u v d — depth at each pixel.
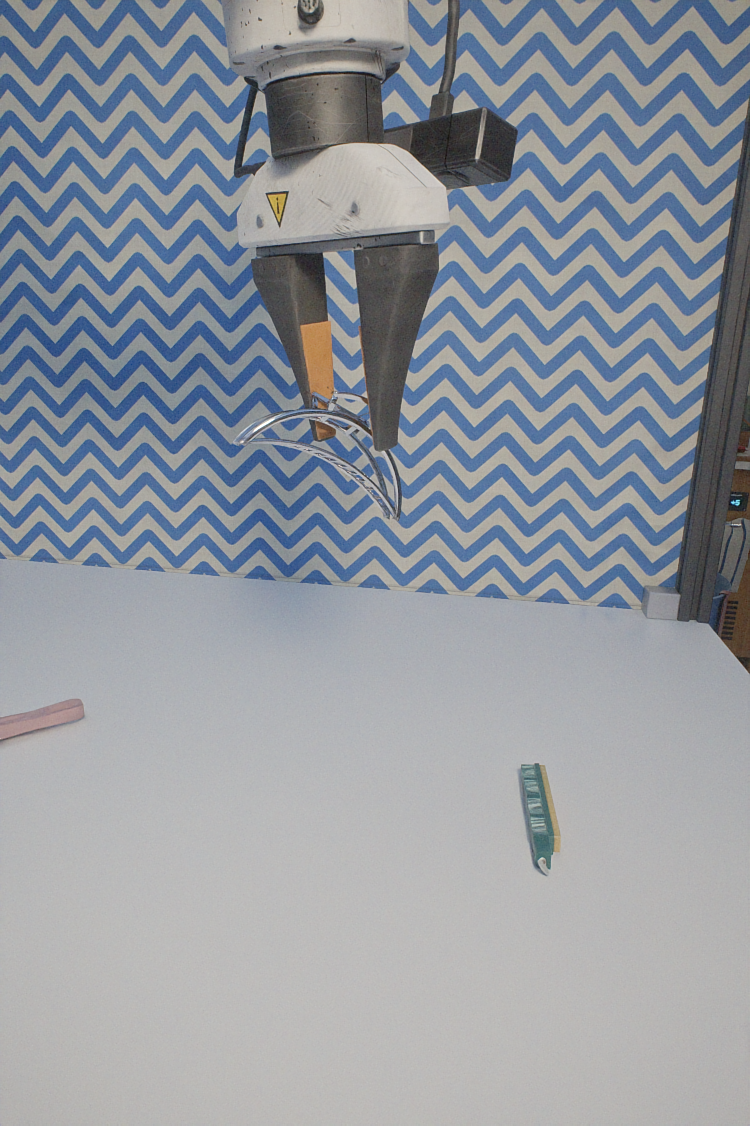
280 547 1.113
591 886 0.497
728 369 0.934
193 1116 0.338
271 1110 0.342
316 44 0.346
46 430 1.116
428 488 1.062
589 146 0.927
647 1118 0.346
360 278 0.389
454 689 0.784
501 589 1.085
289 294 0.432
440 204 0.367
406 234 0.371
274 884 0.487
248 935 0.443
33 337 1.082
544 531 1.055
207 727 0.684
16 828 0.531
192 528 1.124
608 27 0.893
